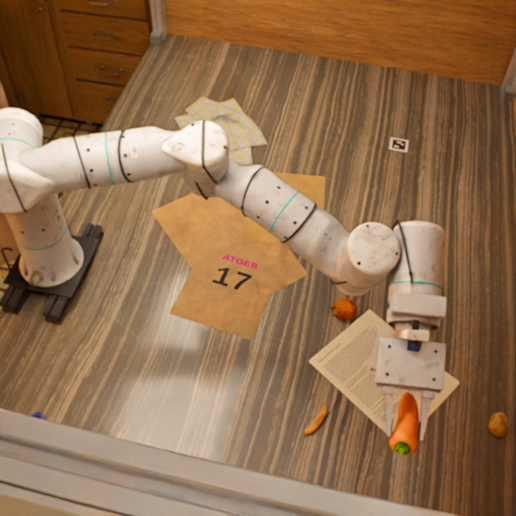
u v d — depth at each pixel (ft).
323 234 4.208
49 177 4.060
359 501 1.106
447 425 4.622
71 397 4.680
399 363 3.798
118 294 5.249
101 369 4.828
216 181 4.352
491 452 4.501
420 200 5.980
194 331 5.054
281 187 4.287
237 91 6.896
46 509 1.097
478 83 7.109
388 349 3.825
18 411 4.599
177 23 7.405
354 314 5.126
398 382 3.770
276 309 5.200
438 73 7.156
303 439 4.534
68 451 1.148
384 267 3.842
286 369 4.871
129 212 5.797
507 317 5.206
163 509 1.089
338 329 5.099
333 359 4.931
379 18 6.804
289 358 4.929
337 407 4.690
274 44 7.344
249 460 4.430
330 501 1.105
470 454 4.490
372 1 6.673
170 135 4.138
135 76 7.020
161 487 1.141
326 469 4.404
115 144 4.086
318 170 6.186
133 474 1.154
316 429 4.568
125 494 1.102
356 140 6.464
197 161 4.054
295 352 4.963
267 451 4.473
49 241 4.801
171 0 7.186
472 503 4.278
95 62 9.383
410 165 6.264
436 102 6.876
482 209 5.933
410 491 4.322
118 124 6.526
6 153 4.010
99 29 8.913
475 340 5.066
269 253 5.504
